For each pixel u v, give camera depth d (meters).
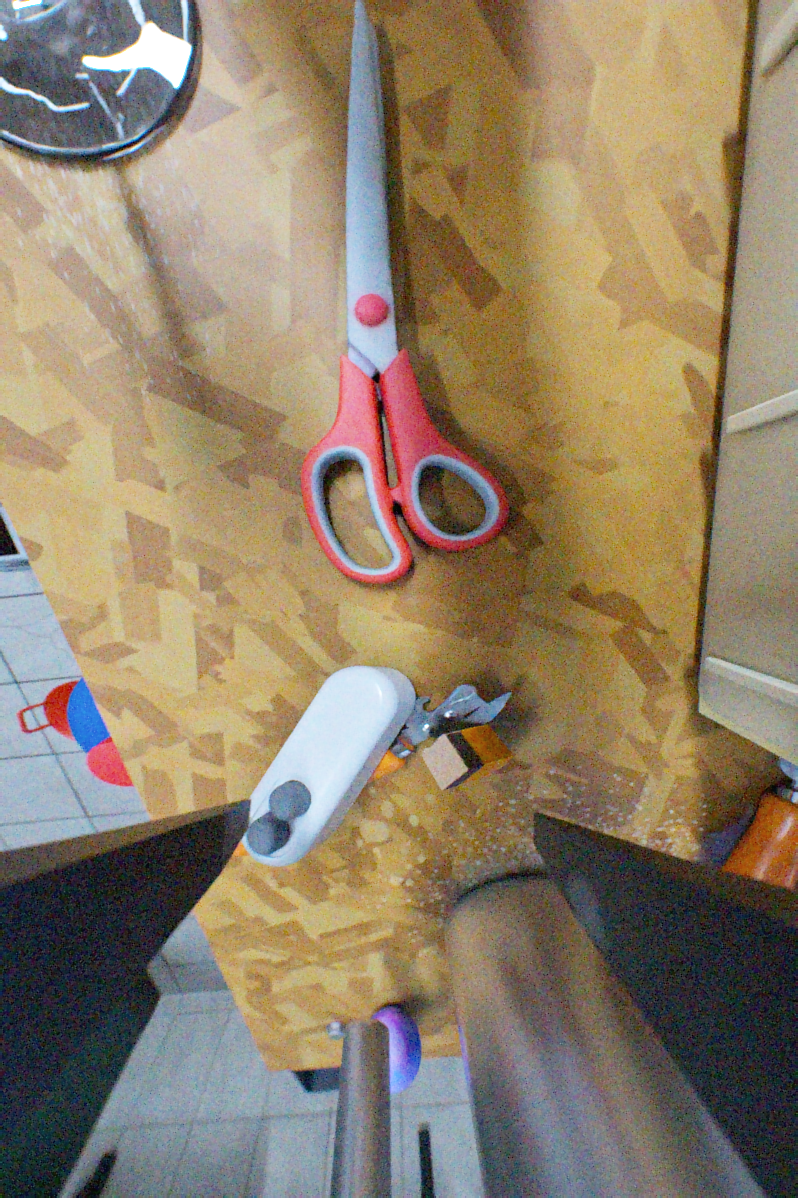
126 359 0.126
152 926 0.062
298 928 0.210
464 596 0.153
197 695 0.165
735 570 0.133
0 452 0.134
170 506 0.141
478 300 0.122
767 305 0.108
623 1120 0.110
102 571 0.148
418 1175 0.886
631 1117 0.111
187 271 0.119
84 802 1.054
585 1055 0.125
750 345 0.115
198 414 0.131
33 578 0.860
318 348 0.126
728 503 0.131
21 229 0.115
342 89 0.107
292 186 0.113
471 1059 0.143
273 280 0.120
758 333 0.112
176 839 0.067
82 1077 1.003
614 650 0.161
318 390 0.130
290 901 0.204
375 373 0.123
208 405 0.131
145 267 0.119
